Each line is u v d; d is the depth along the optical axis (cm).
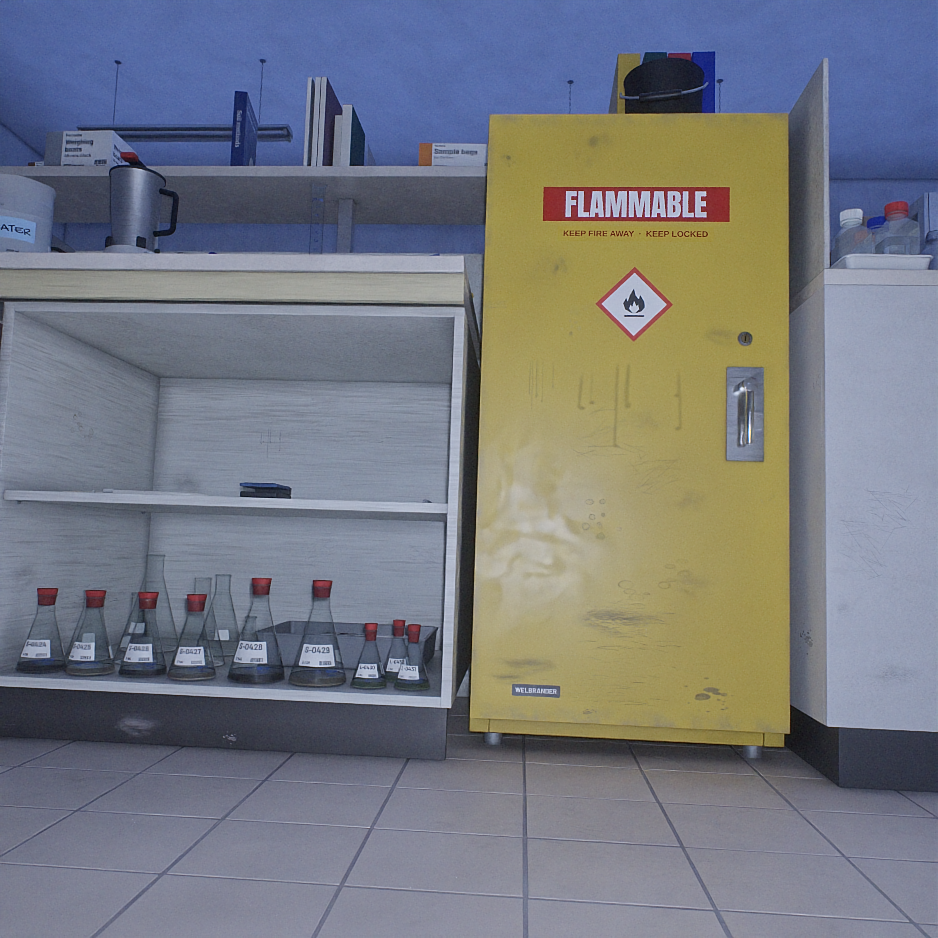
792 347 162.0
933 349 143.0
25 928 79.6
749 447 153.0
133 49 579.0
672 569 152.4
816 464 146.9
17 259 151.3
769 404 153.9
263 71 600.9
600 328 157.5
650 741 166.0
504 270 160.0
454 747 155.7
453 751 152.7
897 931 85.3
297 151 723.7
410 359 185.9
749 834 113.2
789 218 166.7
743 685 149.5
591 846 106.7
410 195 220.9
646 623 151.8
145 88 629.4
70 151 219.3
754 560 151.5
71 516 177.3
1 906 84.1
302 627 197.0
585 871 98.4
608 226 159.2
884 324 144.0
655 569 152.6
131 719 150.9
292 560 211.4
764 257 156.6
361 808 118.5
